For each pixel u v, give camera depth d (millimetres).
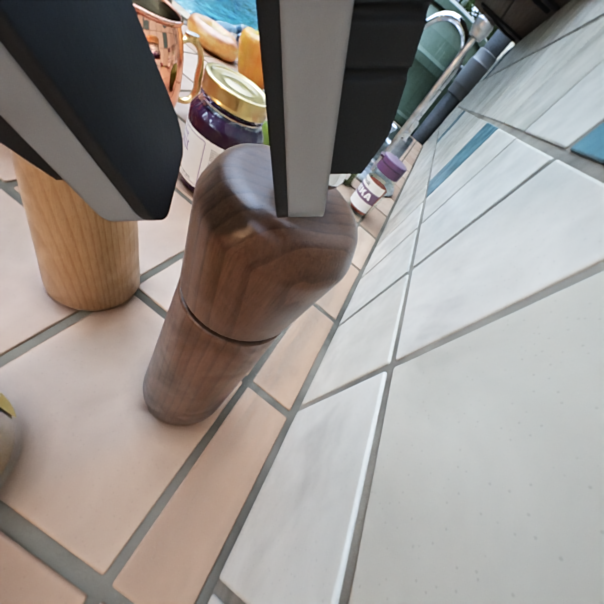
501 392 70
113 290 156
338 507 90
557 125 154
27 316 147
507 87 396
